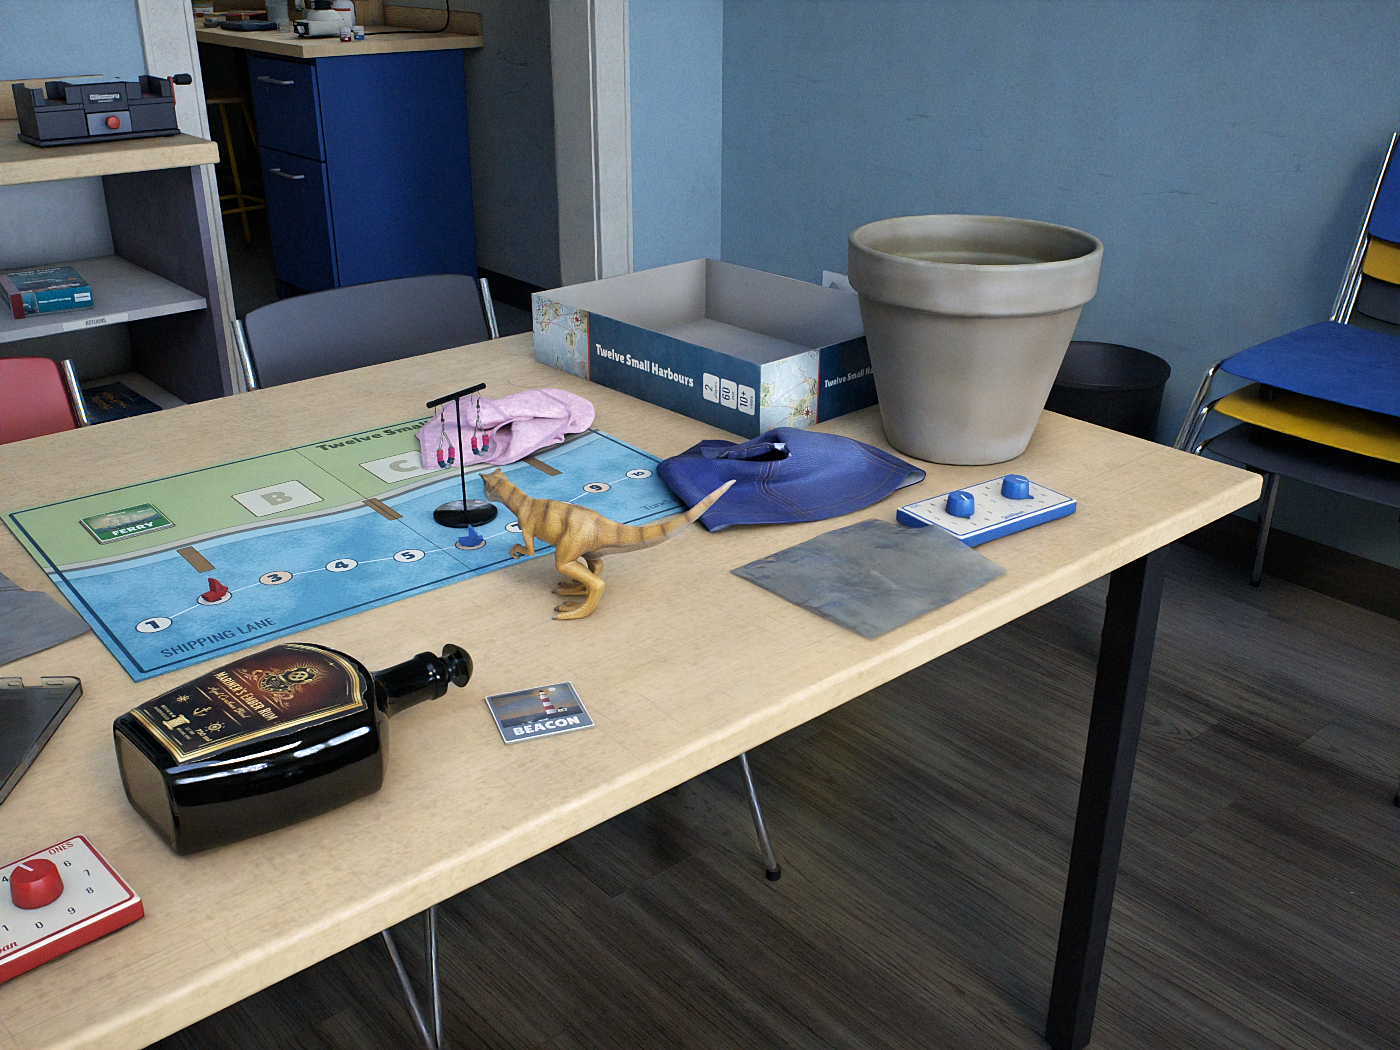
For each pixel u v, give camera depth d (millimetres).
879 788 2135
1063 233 1383
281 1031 1664
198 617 1051
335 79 4241
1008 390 1300
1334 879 1934
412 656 1001
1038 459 1372
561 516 1043
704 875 1939
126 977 696
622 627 1043
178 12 2718
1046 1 2889
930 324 1266
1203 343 2824
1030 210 3060
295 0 5090
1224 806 2094
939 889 1912
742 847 1998
